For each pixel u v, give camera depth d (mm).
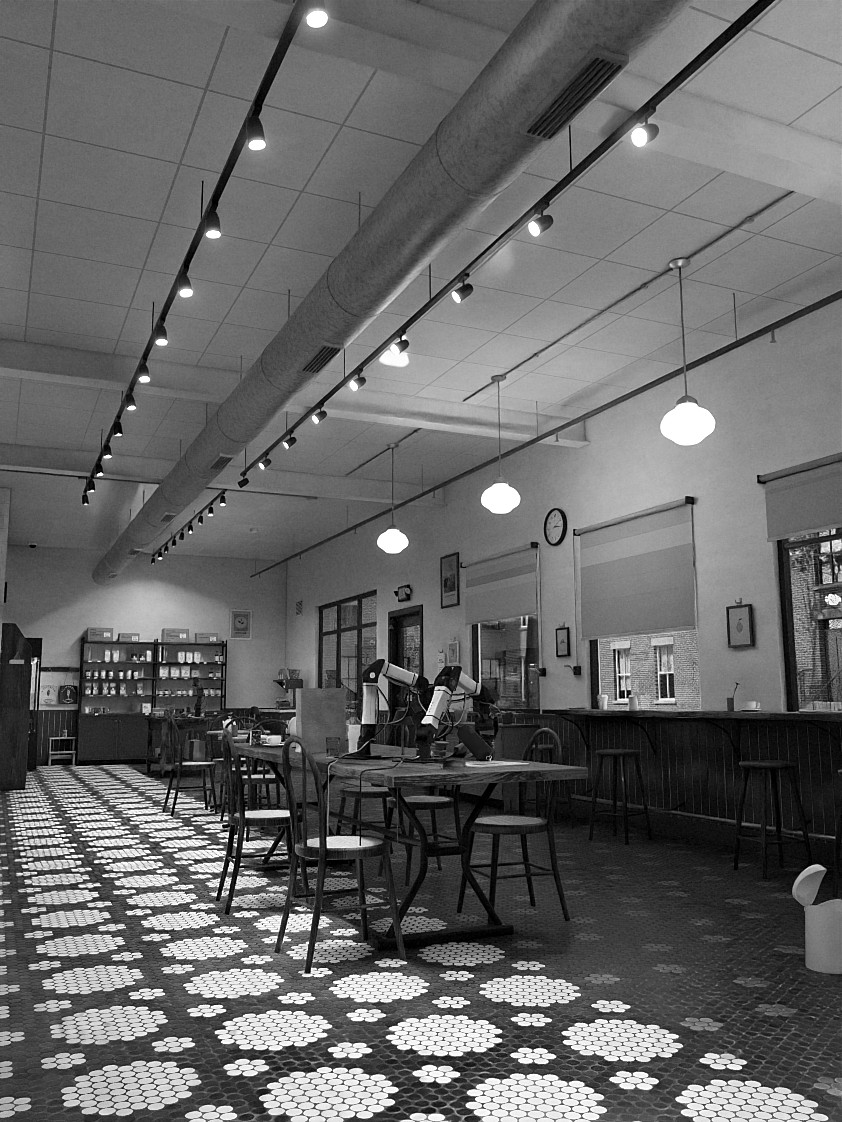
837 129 4234
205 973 3630
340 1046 2860
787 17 3532
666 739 7358
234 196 4781
